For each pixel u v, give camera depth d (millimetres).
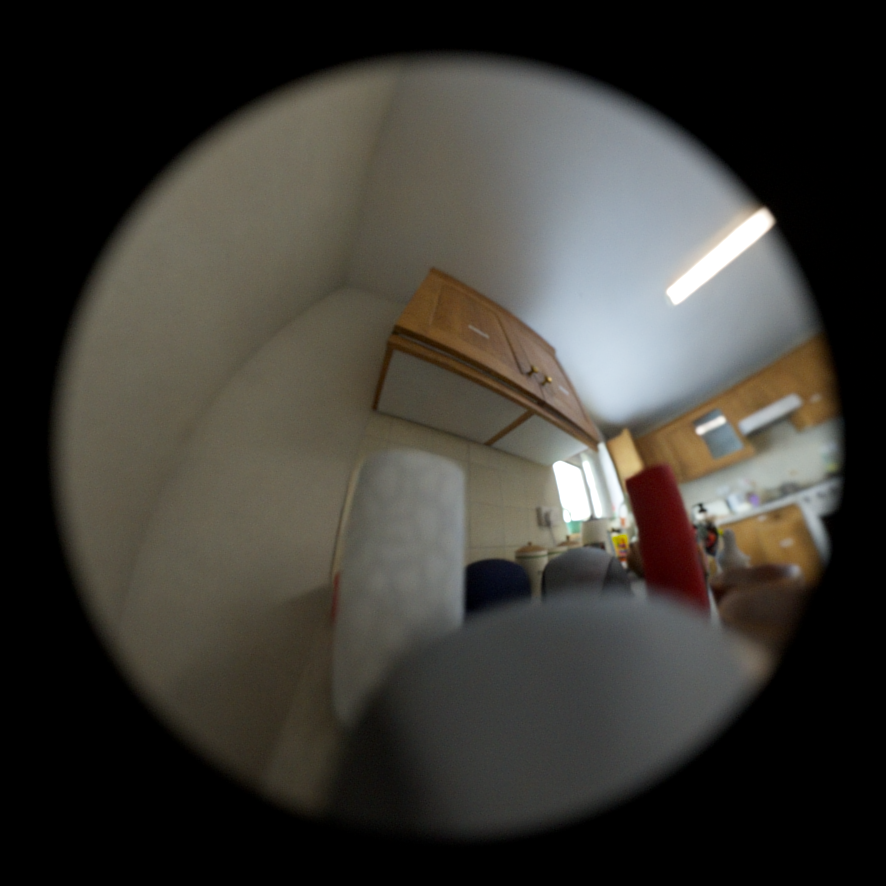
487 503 620
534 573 400
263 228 200
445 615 99
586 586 209
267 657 172
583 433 631
